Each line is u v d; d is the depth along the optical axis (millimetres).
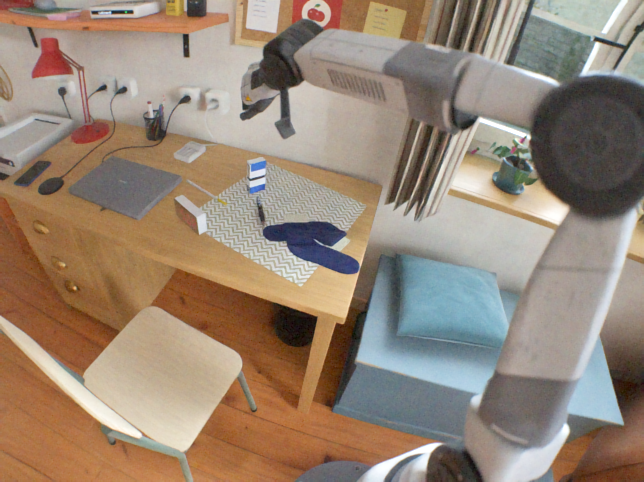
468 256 1327
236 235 921
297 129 1183
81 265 1075
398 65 298
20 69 1305
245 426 1227
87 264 1060
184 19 845
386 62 306
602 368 1021
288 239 917
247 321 1575
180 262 828
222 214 974
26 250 1589
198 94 1167
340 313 786
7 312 1348
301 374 1422
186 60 1106
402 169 1007
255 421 1248
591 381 979
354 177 1247
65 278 1210
